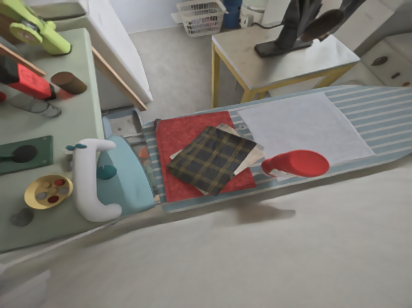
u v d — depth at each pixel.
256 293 0.085
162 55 1.681
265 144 0.367
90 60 0.651
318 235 0.133
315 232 0.139
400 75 0.605
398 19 0.564
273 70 0.449
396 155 0.353
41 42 0.552
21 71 0.479
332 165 0.346
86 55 0.647
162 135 0.376
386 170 0.365
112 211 0.244
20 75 0.467
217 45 0.504
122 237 0.286
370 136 0.371
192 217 0.325
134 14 1.943
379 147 0.361
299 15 0.223
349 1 0.206
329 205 0.205
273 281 0.091
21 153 0.483
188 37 1.777
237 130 0.382
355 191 0.244
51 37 0.586
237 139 0.350
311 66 0.452
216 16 1.702
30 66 0.559
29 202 0.423
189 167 0.333
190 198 0.326
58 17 0.676
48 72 0.616
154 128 0.373
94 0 0.822
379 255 0.093
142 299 0.101
